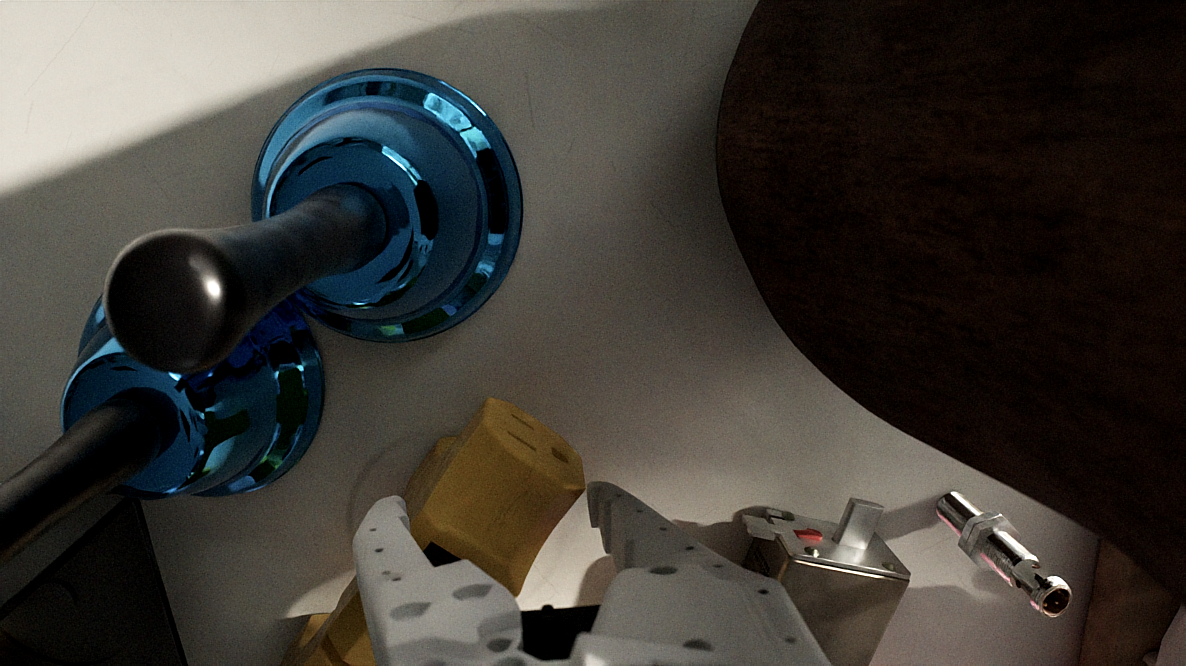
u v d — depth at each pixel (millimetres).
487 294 208
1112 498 73
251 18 189
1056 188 65
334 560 232
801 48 117
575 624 109
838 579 213
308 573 232
